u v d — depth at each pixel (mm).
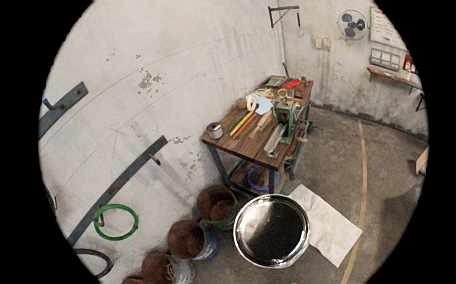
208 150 1131
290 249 485
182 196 997
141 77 551
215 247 957
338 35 1289
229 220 994
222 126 1026
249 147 803
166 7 481
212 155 1079
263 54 1471
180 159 908
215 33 829
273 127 891
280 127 750
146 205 729
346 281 466
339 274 547
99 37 299
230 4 817
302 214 605
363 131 1609
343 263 606
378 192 913
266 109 1068
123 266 542
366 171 1158
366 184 1050
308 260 760
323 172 1376
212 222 949
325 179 1304
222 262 920
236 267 866
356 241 695
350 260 595
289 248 490
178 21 580
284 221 605
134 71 510
